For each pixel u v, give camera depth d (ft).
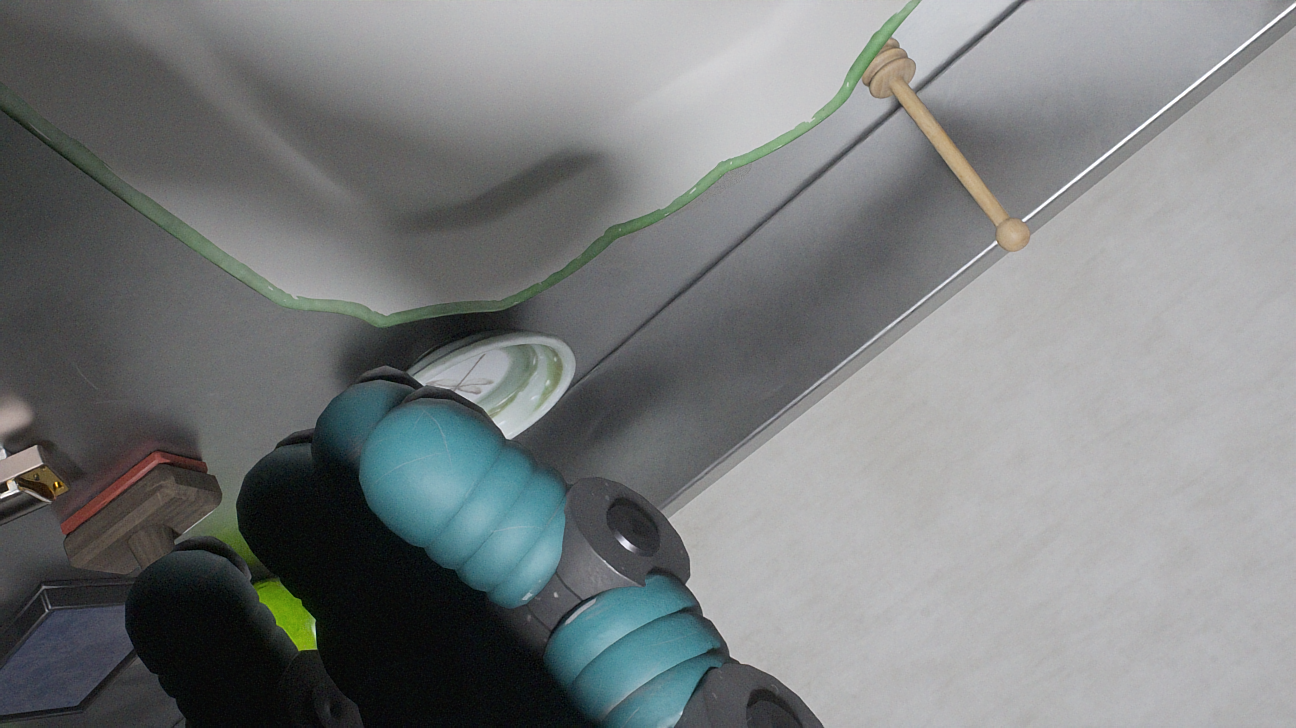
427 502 0.357
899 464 1.978
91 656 2.096
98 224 1.384
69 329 1.496
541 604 0.366
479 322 1.917
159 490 1.748
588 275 1.956
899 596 1.952
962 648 1.895
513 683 0.410
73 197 1.335
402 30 1.350
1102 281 1.860
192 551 0.483
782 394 2.023
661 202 1.754
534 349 1.978
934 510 1.942
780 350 2.034
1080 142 1.840
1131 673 1.774
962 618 1.901
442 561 0.367
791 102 1.723
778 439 2.083
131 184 1.266
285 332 1.705
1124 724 1.770
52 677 2.090
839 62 1.696
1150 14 1.812
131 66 1.177
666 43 1.575
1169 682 1.748
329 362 1.812
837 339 1.988
